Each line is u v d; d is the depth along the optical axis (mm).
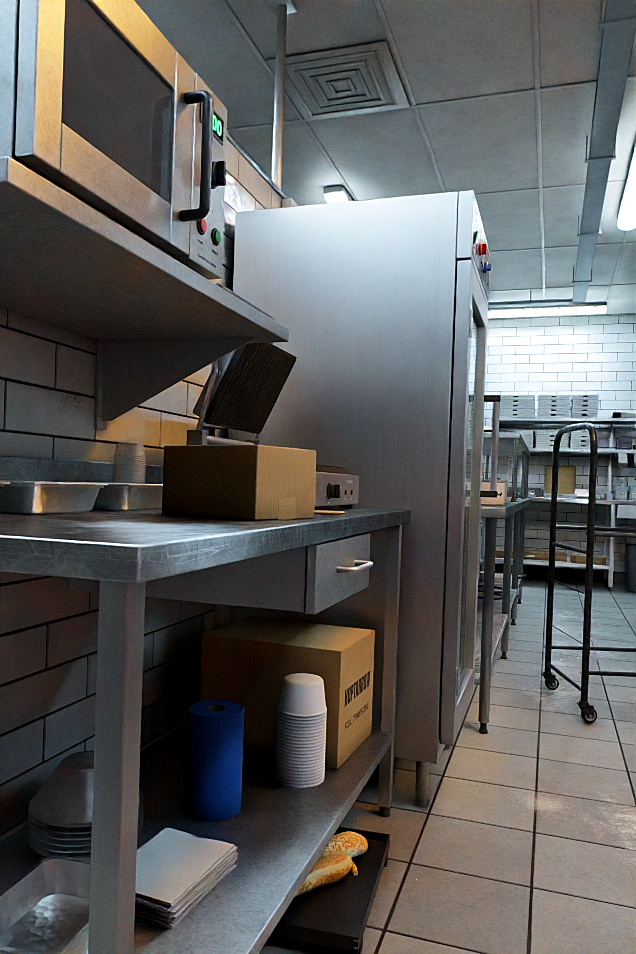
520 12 2933
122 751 751
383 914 1633
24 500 1165
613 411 7821
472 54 3227
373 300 2203
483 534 8053
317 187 4739
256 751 1895
